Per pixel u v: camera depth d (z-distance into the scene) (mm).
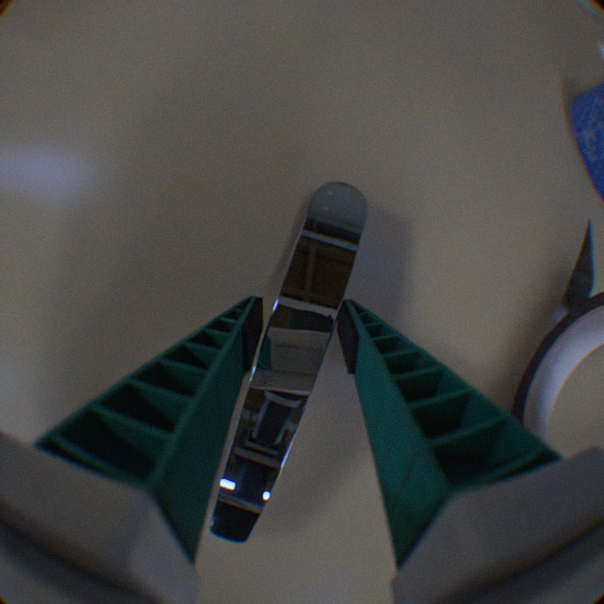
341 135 118
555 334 114
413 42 111
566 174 115
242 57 114
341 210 103
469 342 124
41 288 127
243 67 115
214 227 122
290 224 122
